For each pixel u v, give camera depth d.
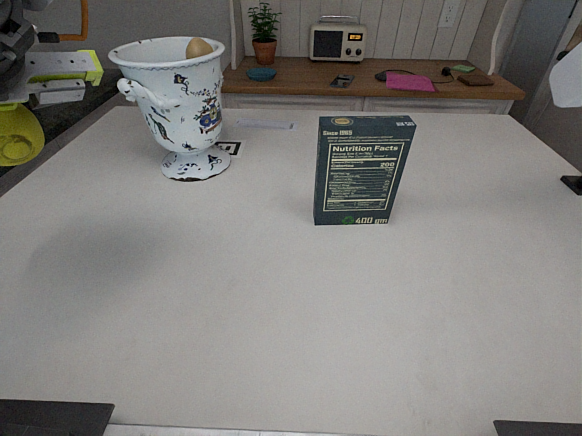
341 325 0.393
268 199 0.594
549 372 0.351
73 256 0.479
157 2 1.391
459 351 0.369
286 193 0.609
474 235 0.522
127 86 0.479
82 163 0.689
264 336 0.381
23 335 0.380
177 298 0.422
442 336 0.383
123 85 0.477
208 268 0.463
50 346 0.369
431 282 0.446
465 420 0.314
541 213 0.568
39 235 0.513
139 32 1.477
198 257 0.479
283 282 0.444
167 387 0.336
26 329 0.386
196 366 0.353
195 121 0.557
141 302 0.417
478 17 1.363
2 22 0.177
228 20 1.426
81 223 0.537
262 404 0.324
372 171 0.464
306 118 0.887
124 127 0.832
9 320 0.395
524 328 0.392
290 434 0.279
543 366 0.356
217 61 0.534
